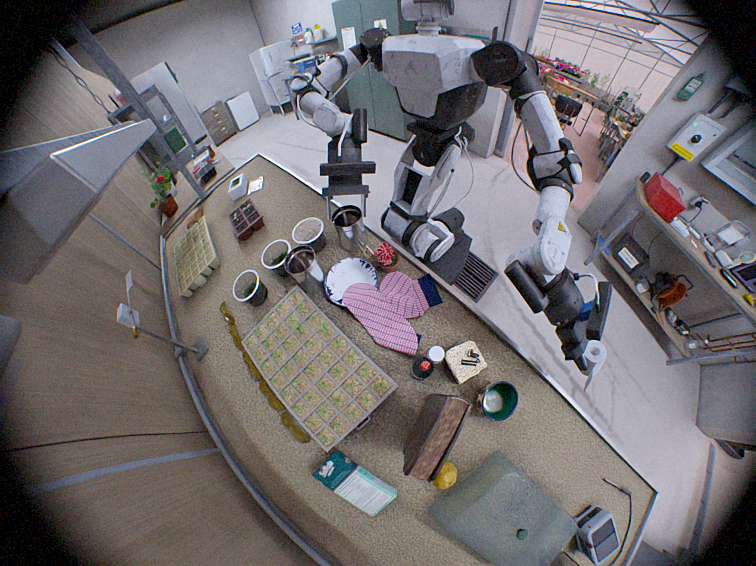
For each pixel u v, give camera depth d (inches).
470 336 20.50
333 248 25.94
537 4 19.55
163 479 7.09
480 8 26.31
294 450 16.70
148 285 21.73
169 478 7.60
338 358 18.63
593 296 50.67
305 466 15.96
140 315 16.87
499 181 73.23
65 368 4.91
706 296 23.25
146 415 9.89
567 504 10.32
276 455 16.38
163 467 7.87
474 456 15.43
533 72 9.21
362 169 17.86
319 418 16.45
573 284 11.59
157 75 29.48
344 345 19.15
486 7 25.20
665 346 36.72
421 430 13.16
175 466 8.96
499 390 17.31
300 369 18.37
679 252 27.96
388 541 11.66
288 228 28.11
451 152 24.78
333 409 16.82
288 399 17.25
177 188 42.25
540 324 49.72
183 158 63.53
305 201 30.05
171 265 28.67
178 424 13.03
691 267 25.66
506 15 24.39
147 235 27.08
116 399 7.81
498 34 30.78
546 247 11.16
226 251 27.83
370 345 20.91
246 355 20.53
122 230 18.68
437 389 18.72
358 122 17.24
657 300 37.40
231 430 17.35
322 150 90.03
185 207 35.53
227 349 21.48
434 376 19.20
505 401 16.69
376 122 85.88
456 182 73.20
